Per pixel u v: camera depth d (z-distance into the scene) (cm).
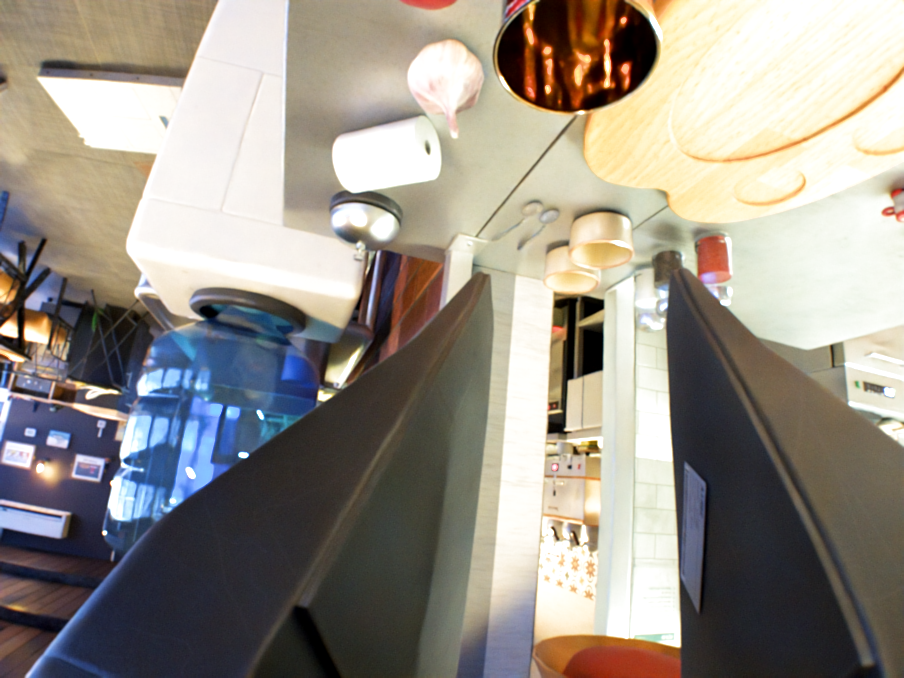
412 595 5.9
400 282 113.4
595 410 256.0
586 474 309.4
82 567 512.8
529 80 26.8
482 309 8.7
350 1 32.3
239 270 67.8
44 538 554.4
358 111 43.0
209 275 69.0
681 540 7.6
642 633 189.7
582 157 45.5
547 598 382.5
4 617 311.3
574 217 55.6
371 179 43.6
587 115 40.3
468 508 8.3
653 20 20.5
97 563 544.7
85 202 258.1
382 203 55.2
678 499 7.9
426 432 6.1
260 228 69.6
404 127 40.9
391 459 5.1
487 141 45.0
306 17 33.8
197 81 72.4
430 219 59.6
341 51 36.6
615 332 69.8
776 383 5.3
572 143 43.9
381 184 44.2
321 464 5.1
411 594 5.8
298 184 55.3
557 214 54.7
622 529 62.4
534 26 27.9
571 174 48.2
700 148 39.8
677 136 38.9
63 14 136.3
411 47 35.7
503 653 58.2
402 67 37.6
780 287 65.5
